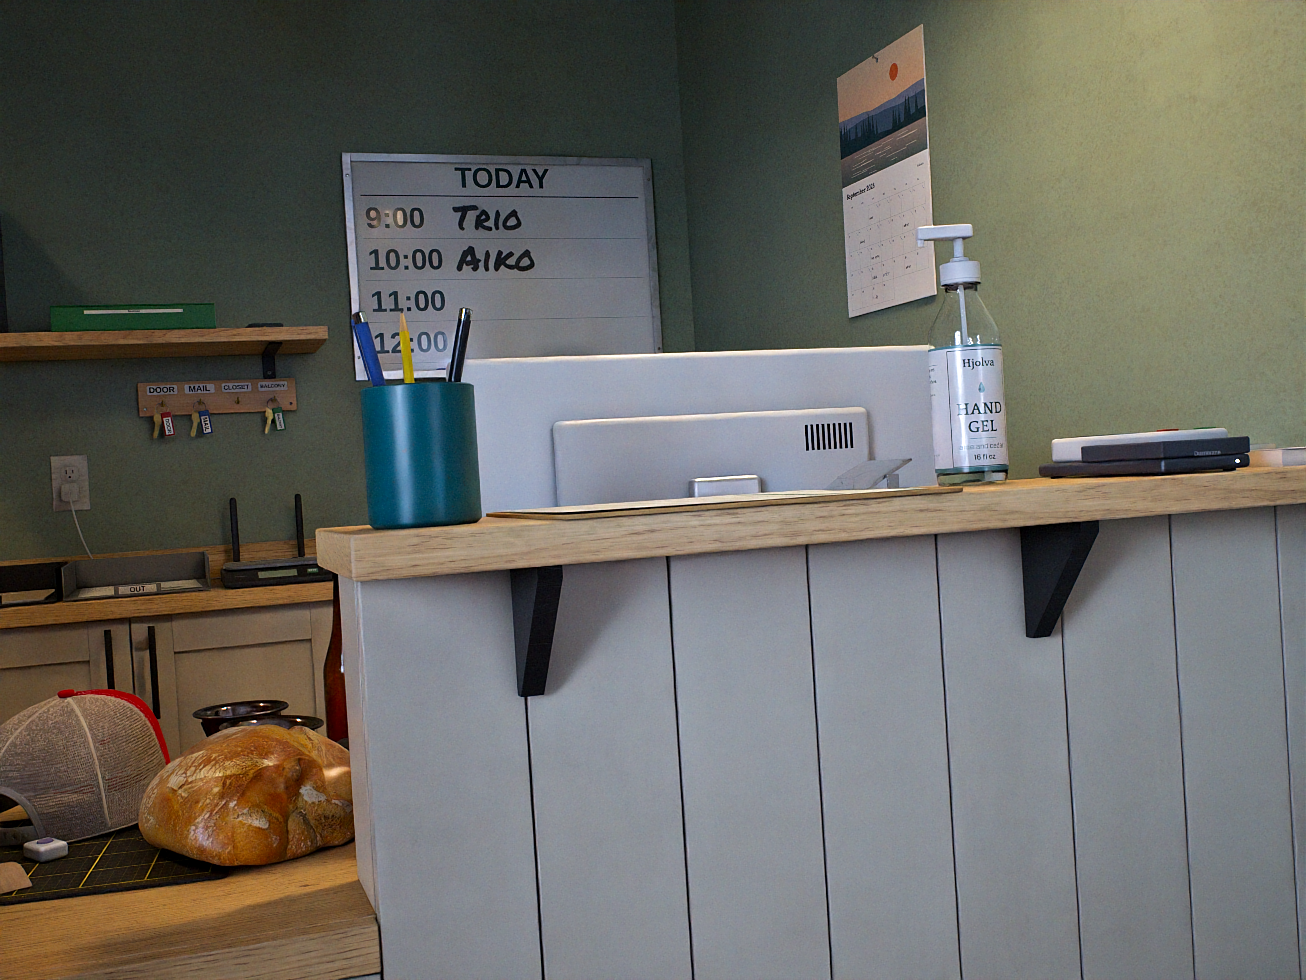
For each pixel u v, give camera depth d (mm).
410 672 973
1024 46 1960
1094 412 1863
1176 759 1194
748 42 2857
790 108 2689
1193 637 1201
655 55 3227
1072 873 1157
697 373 1287
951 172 2160
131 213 2841
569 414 1245
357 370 2978
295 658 2564
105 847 1213
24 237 2773
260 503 2922
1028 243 1981
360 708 988
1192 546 1201
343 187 2974
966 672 1125
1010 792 1138
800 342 2712
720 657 1052
